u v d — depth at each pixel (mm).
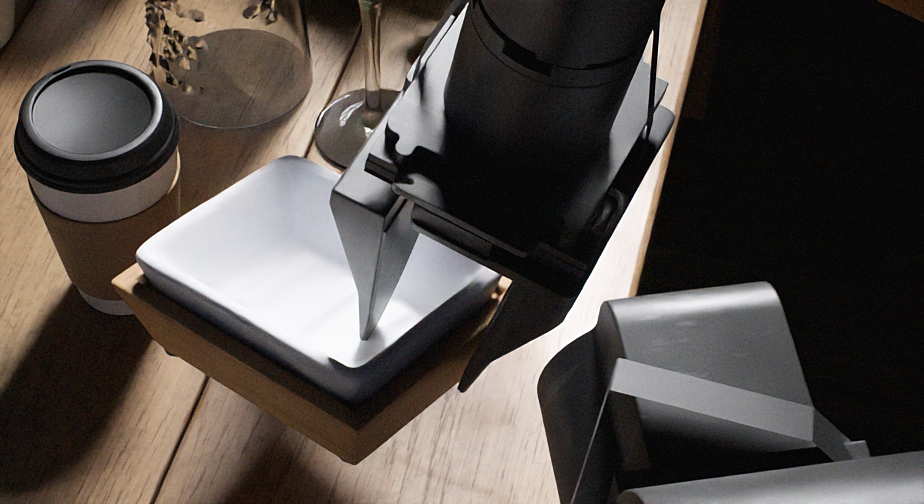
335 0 874
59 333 729
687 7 876
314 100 826
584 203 539
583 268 534
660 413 327
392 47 852
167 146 668
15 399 706
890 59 1957
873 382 1652
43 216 688
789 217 1793
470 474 686
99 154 652
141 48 848
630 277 755
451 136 543
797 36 1980
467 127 537
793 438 326
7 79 831
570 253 534
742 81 1929
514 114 518
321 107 823
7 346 724
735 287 348
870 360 1670
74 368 717
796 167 1841
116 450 690
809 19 2000
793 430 317
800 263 1751
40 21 860
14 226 769
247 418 702
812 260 1754
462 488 681
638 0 477
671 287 1727
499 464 689
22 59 841
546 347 729
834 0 2024
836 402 1636
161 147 666
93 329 731
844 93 1919
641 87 571
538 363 723
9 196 781
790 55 1959
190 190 785
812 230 1781
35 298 741
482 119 528
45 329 730
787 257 1756
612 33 486
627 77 516
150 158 662
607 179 546
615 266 759
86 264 699
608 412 350
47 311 737
